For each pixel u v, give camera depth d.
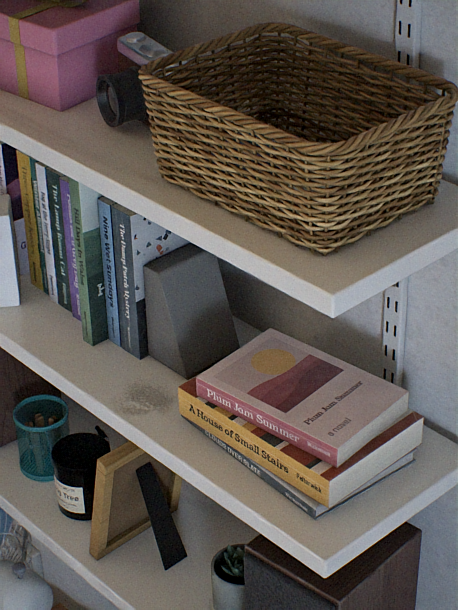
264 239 1.236
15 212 1.758
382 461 1.395
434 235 1.234
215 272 1.597
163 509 1.748
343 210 1.176
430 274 1.420
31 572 2.070
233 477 1.429
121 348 1.648
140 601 1.704
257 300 1.679
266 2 1.455
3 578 2.048
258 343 1.504
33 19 1.478
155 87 1.262
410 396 1.521
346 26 1.375
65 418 1.887
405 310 1.466
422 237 1.232
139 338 1.609
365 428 1.370
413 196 1.256
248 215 1.251
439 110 1.204
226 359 1.479
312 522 1.363
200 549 1.786
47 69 1.485
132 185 1.338
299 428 1.368
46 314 1.720
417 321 1.464
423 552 1.610
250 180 1.222
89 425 2.030
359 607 1.427
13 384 1.947
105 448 1.826
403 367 1.511
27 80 1.519
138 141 1.427
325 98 1.373
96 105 1.514
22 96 1.538
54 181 1.629
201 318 1.588
